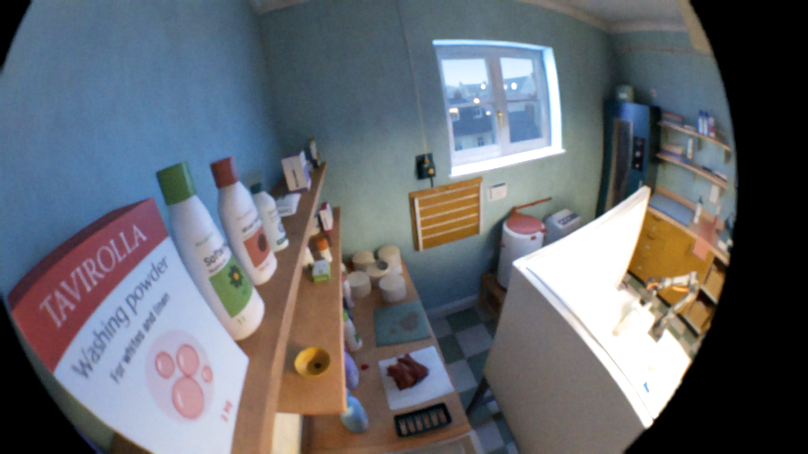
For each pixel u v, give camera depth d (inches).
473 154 67.58
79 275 2.41
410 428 20.52
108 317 2.91
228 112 29.44
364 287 52.34
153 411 2.38
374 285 55.38
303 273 36.18
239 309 10.64
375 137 57.98
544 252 22.30
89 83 6.73
